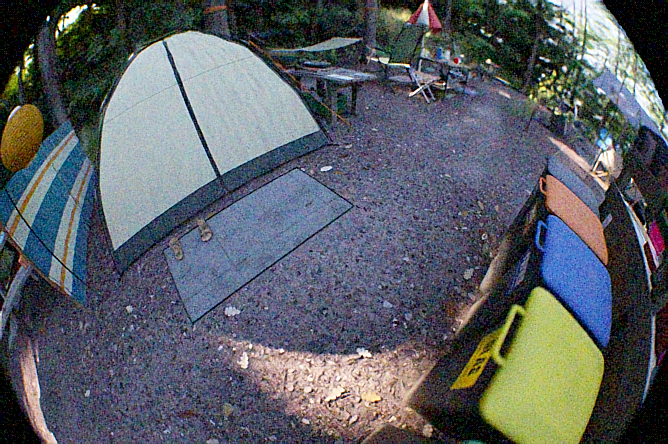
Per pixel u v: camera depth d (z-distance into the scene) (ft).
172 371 2.200
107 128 2.281
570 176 1.876
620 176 1.130
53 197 2.091
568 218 1.359
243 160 4.277
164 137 3.122
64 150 2.779
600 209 1.715
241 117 3.950
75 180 3.353
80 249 2.873
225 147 3.971
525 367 0.688
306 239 3.623
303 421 1.976
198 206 3.938
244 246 3.565
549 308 0.858
